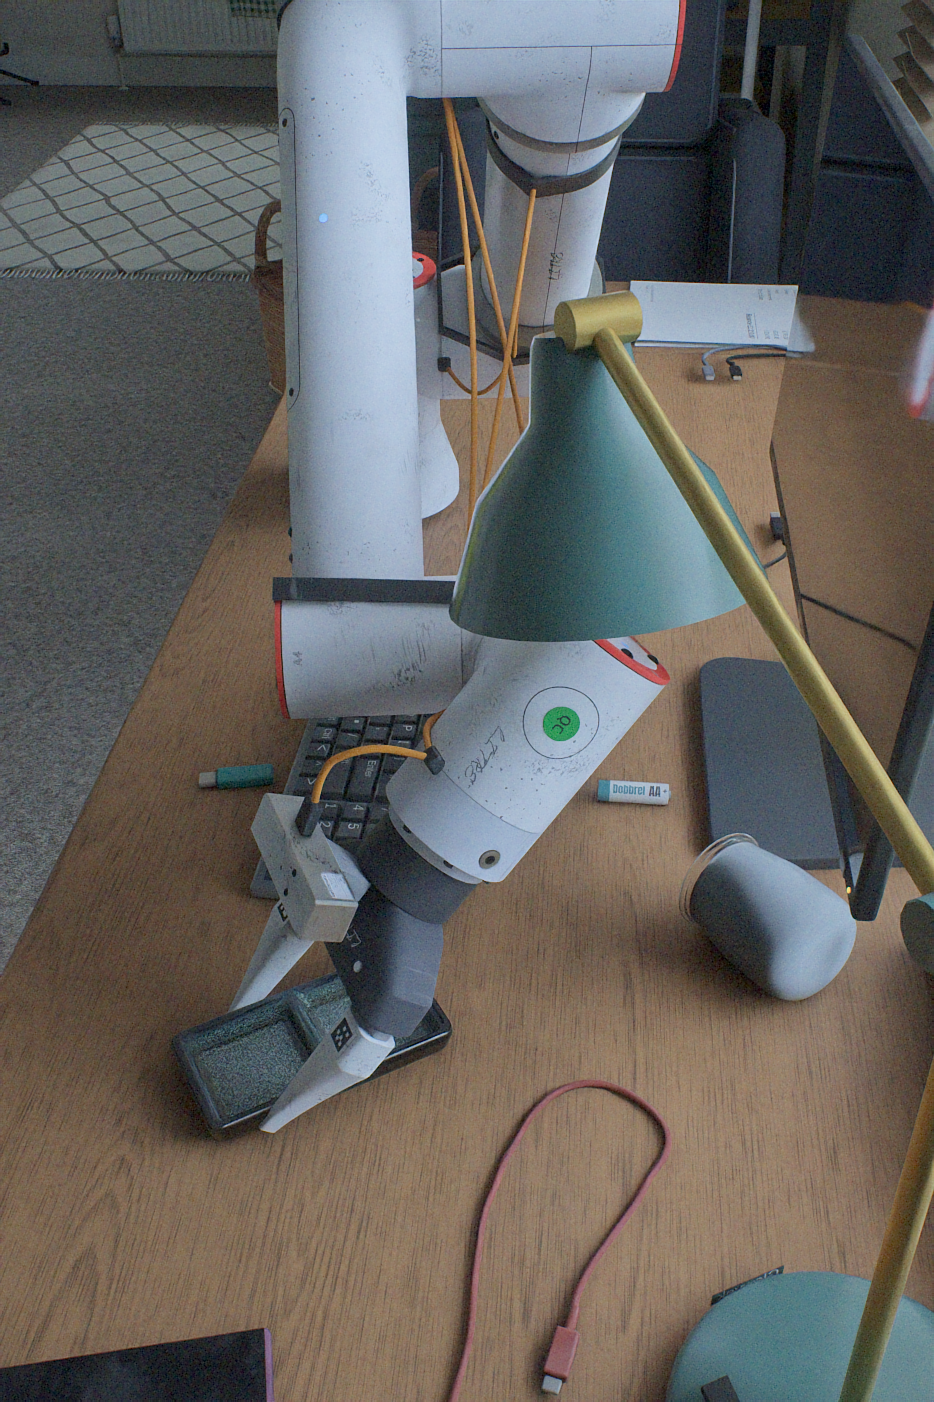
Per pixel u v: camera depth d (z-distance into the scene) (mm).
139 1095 776
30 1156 745
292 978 845
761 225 1821
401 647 770
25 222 4388
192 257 4105
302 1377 646
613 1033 808
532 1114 759
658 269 1947
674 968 848
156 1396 631
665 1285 681
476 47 812
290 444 804
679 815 961
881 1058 791
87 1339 662
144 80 5861
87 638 2487
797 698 1049
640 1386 641
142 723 1053
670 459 508
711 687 1062
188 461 3046
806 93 2520
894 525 698
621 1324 665
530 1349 656
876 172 813
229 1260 695
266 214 3075
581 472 544
